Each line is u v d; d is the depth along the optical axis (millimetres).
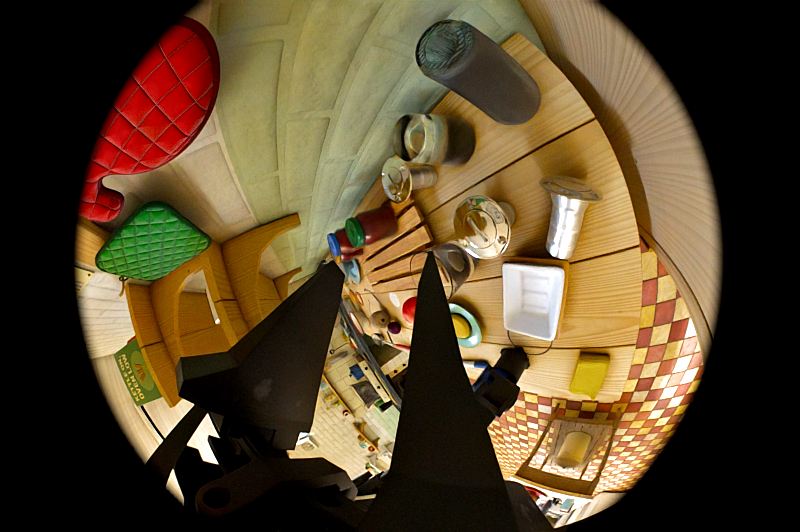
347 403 1701
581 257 161
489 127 196
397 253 457
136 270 74
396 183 272
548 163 158
